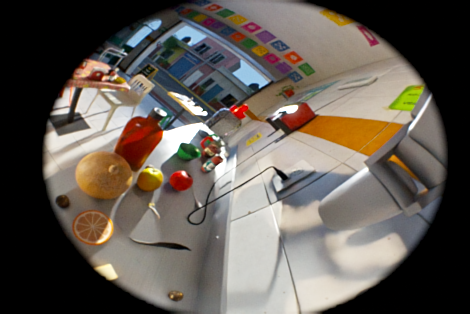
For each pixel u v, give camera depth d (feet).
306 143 1.267
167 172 1.171
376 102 0.817
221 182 1.874
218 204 1.327
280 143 1.754
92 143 2.259
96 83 1.182
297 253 0.431
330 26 1.530
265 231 0.691
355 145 0.734
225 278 0.444
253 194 1.158
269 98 8.682
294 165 1.066
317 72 4.902
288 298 0.212
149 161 1.060
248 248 0.631
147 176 0.750
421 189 0.206
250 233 0.748
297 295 0.212
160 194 0.908
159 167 1.124
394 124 0.521
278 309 0.165
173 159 1.402
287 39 3.678
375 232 0.270
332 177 0.698
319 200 0.635
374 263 0.164
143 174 0.747
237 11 2.595
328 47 2.699
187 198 1.127
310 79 6.015
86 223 0.263
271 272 0.395
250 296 0.286
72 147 1.536
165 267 0.427
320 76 5.040
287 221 0.659
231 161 2.518
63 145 1.253
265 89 8.305
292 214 0.683
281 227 0.646
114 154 0.527
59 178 0.238
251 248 0.620
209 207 1.263
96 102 2.840
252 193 1.183
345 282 0.168
